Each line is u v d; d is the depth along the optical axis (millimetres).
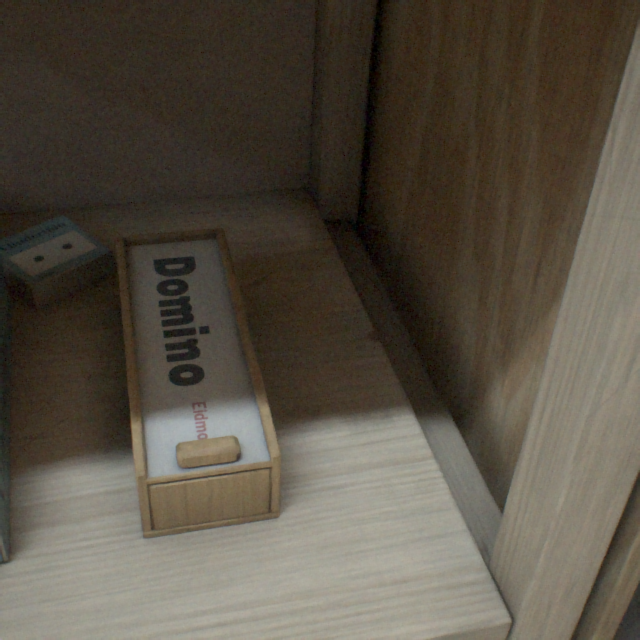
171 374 435
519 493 364
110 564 394
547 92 381
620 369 292
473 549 411
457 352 520
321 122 611
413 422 475
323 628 375
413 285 582
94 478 433
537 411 339
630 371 294
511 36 407
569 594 377
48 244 557
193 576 391
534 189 403
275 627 374
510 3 404
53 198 621
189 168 634
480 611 385
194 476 387
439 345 548
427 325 565
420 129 536
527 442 350
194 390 427
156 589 385
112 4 549
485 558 429
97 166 614
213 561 398
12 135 585
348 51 581
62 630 367
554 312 398
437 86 501
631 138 258
